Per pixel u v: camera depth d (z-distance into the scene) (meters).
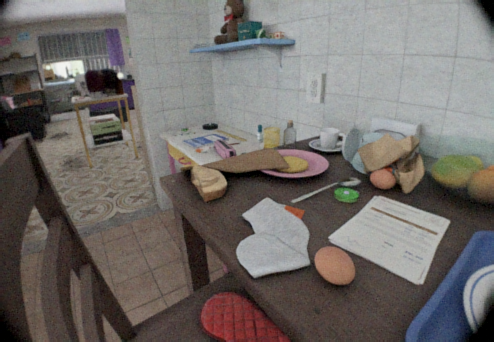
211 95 1.799
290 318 0.278
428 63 0.671
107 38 5.987
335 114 0.997
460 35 0.577
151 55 1.493
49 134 4.410
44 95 5.583
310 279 0.331
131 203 1.994
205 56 1.685
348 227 0.427
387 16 0.729
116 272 1.306
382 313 0.273
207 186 0.534
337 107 0.981
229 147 1.109
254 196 0.546
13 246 0.197
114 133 2.807
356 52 0.853
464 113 0.624
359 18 0.807
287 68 1.152
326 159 0.735
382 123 0.741
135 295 1.166
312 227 0.438
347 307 0.286
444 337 0.227
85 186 2.306
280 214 0.466
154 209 1.901
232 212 0.491
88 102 2.522
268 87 1.296
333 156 0.756
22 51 5.063
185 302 0.629
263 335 0.514
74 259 0.410
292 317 0.280
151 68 1.518
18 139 0.316
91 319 0.322
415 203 0.491
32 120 3.714
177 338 0.536
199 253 0.714
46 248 0.302
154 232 1.636
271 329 0.526
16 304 0.139
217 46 1.244
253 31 1.095
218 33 1.564
